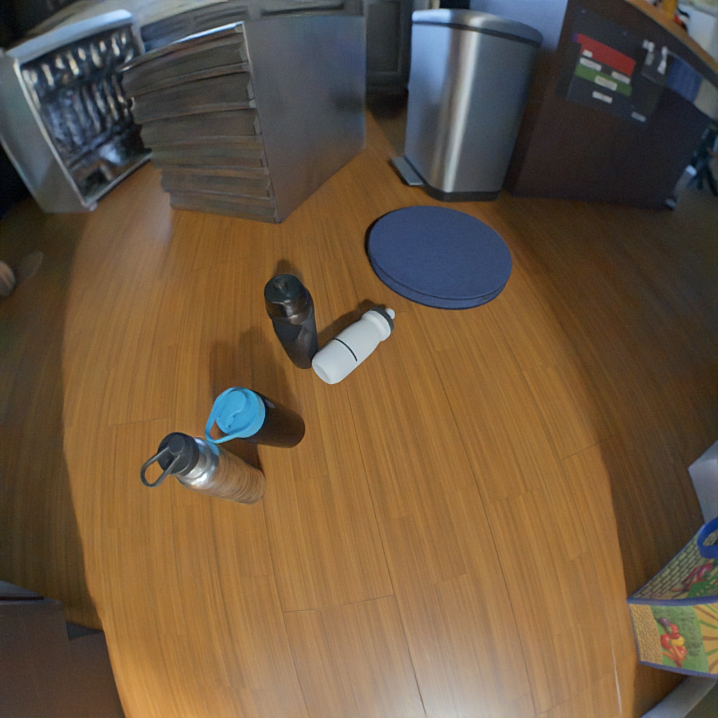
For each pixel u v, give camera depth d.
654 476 0.485
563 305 0.741
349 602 0.412
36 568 0.360
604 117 0.720
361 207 0.960
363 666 0.348
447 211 0.871
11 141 0.695
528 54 0.531
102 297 0.782
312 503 0.504
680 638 0.207
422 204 0.974
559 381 0.622
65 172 0.882
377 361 0.654
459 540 0.464
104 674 0.255
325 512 0.495
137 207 1.073
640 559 0.395
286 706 0.298
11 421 0.546
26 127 0.640
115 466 0.518
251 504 0.499
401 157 1.099
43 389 0.607
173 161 0.797
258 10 1.151
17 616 0.170
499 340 0.680
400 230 0.807
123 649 0.314
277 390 0.619
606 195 1.056
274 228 0.907
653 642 0.260
